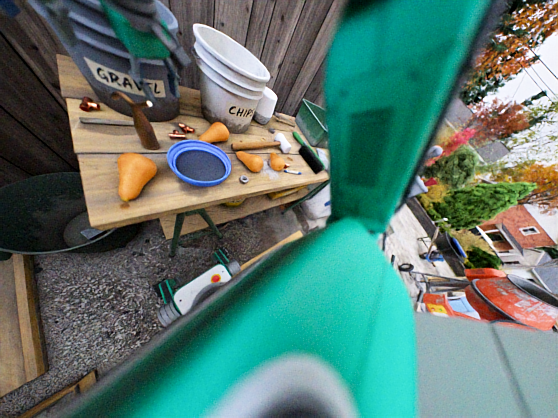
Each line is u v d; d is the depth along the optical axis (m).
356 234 0.142
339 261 0.110
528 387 0.087
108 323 0.626
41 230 0.579
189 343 0.070
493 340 0.116
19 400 0.444
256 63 0.494
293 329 0.069
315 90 0.948
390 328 0.107
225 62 0.352
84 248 0.552
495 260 4.537
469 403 0.095
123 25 0.179
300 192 1.419
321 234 0.126
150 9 0.182
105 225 0.264
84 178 0.270
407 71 0.075
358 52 0.082
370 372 0.080
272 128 0.735
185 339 0.075
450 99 0.081
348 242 0.128
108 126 0.335
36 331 0.506
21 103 0.411
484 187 4.753
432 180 2.840
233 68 0.364
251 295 0.083
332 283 0.096
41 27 0.327
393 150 0.107
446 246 2.961
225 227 1.139
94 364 0.557
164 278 0.807
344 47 0.083
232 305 0.087
